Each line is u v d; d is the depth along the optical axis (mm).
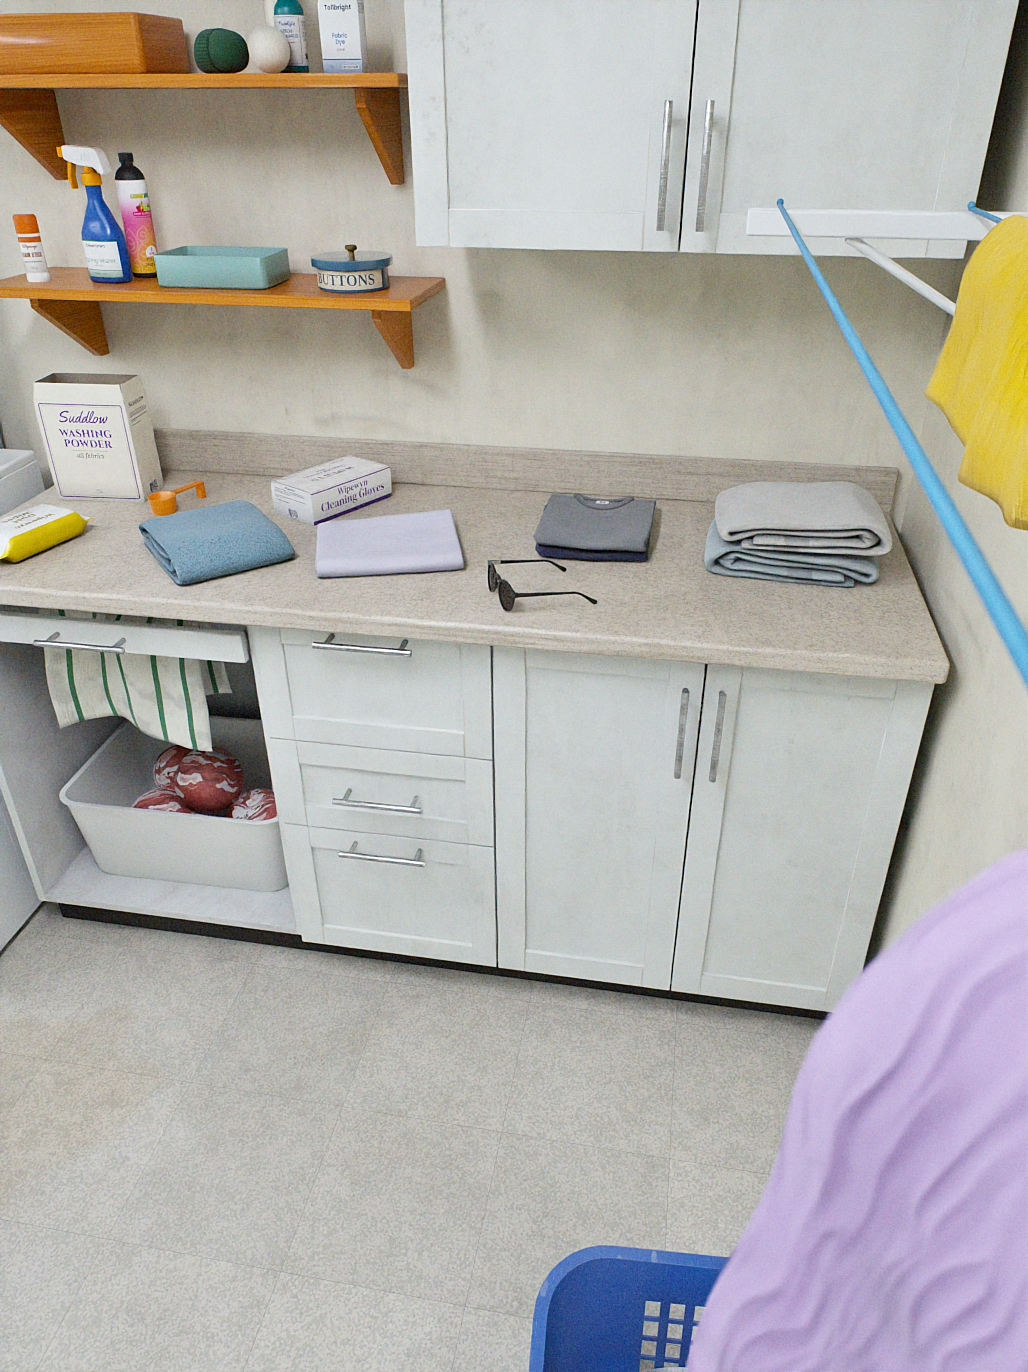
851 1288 176
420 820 1829
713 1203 1674
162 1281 1564
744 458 1964
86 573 1704
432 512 1848
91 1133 1787
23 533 1733
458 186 1521
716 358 1876
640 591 1641
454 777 1763
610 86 1419
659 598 1618
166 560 1702
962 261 1691
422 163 1506
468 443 2048
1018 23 1489
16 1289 1554
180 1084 1876
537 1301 1283
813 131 1404
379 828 1856
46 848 2147
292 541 1826
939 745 1567
